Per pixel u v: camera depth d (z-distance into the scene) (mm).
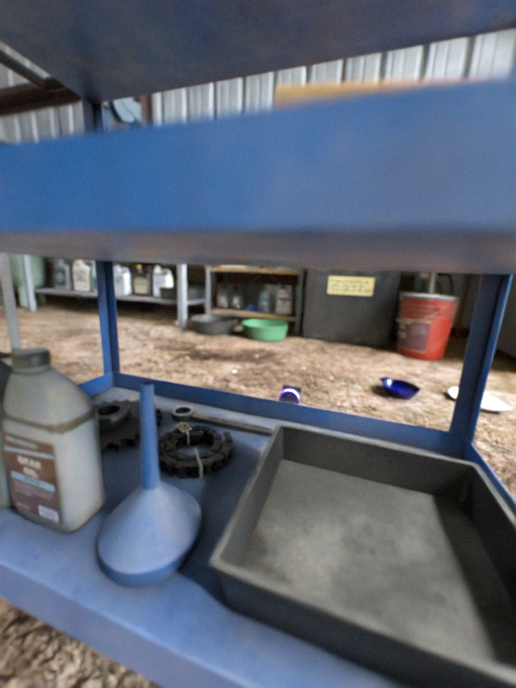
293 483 442
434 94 100
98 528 355
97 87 578
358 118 108
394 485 446
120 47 472
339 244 166
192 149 131
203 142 129
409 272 2491
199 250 254
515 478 678
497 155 98
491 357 473
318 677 231
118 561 293
